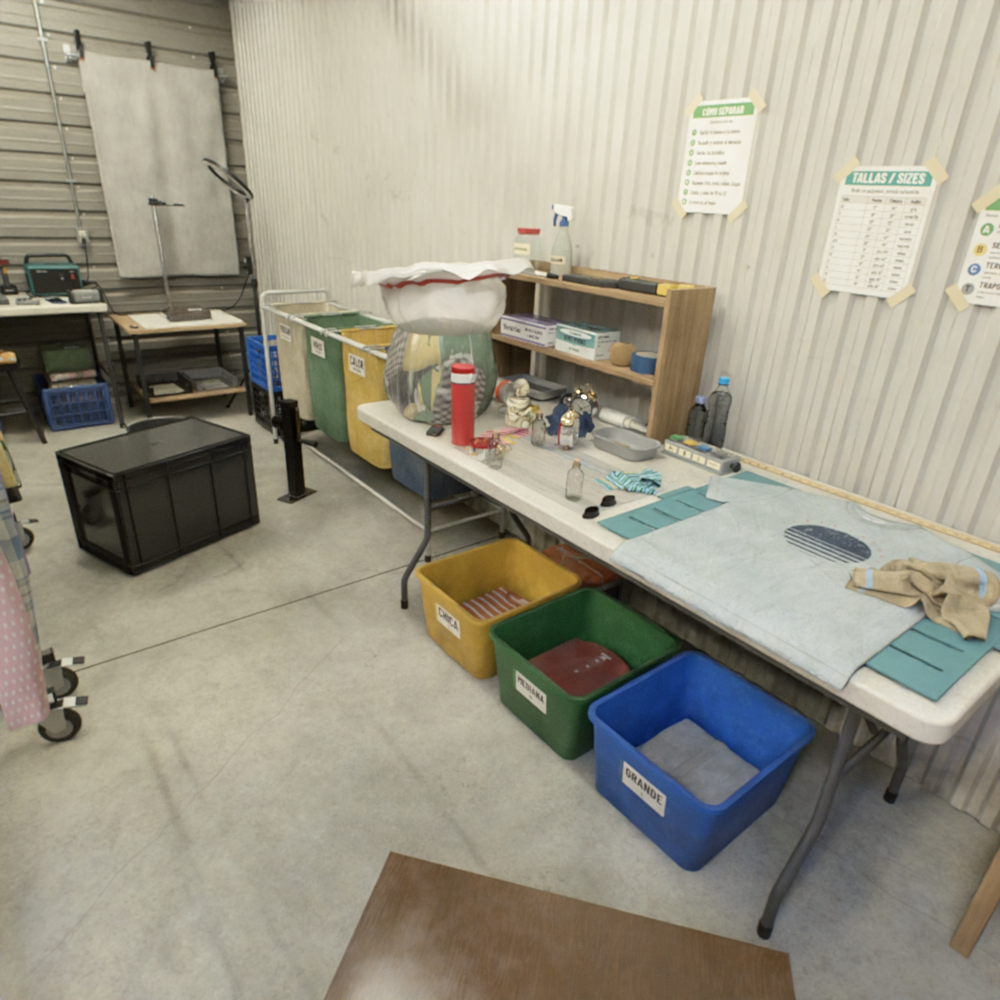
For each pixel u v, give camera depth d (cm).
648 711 182.7
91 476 248.3
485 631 200.5
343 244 366.9
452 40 259.5
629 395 230.5
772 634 112.4
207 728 187.0
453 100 267.9
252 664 212.8
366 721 192.4
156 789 167.5
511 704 196.7
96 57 378.8
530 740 188.8
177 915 139.1
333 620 236.6
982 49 134.9
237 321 415.7
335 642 225.2
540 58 226.3
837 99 157.5
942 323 152.0
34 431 394.5
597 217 222.4
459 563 233.8
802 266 172.7
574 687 190.8
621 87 205.2
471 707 199.8
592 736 182.6
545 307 253.7
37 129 380.2
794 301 176.4
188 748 180.1
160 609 237.6
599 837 161.0
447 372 197.2
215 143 429.2
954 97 139.9
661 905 146.2
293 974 129.7
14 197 383.4
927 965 137.2
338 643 224.8
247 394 434.3
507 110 246.1
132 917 138.2
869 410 167.6
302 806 165.0
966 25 136.8
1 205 381.2
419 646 225.4
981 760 165.3
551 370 258.9
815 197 166.3
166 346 460.3
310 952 133.6
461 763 179.9
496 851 156.3
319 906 142.3
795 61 162.9
